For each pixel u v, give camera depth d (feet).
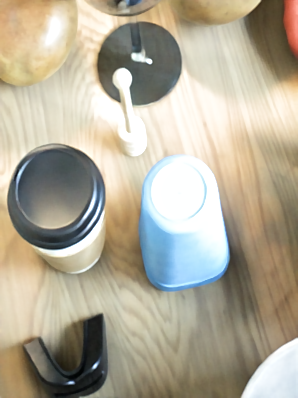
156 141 2.334
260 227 2.203
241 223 2.214
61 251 1.960
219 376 2.065
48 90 2.435
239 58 2.403
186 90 2.384
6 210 2.307
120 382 2.089
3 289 2.220
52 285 2.209
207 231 1.937
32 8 2.289
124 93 2.074
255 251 2.180
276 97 2.342
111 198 2.285
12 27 2.278
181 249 1.966
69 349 2.137
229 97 2.360
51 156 1.975
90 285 2.197
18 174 1.955
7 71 2.309
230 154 2.293
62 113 2.401
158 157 2.315
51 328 2.164
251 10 2.459
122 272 2.201
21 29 2.281
